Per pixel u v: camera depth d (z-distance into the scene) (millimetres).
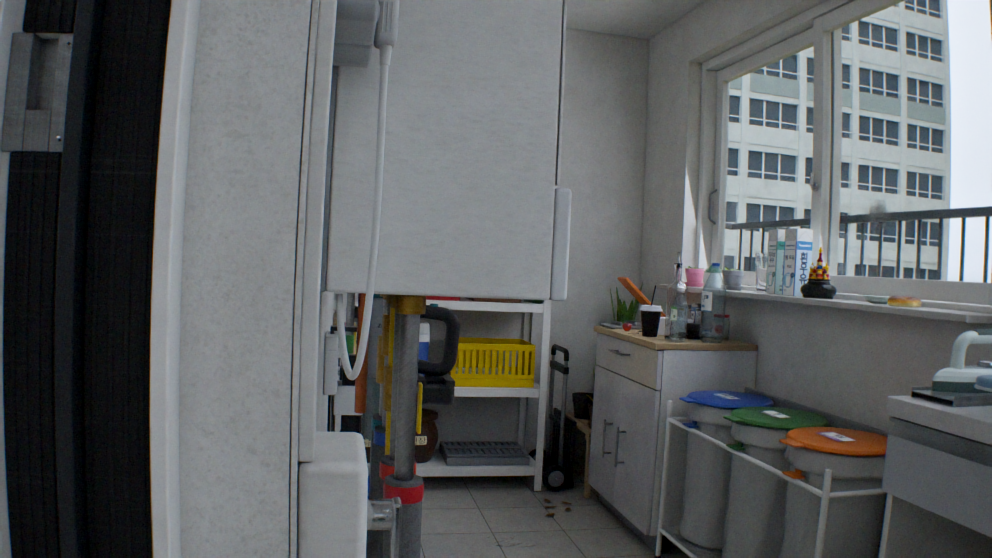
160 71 450
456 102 718
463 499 3326
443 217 720
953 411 1276
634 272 3946
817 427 2067
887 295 2174
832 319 2328
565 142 3842
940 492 1286
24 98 433
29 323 439
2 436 442
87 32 423
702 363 2731
